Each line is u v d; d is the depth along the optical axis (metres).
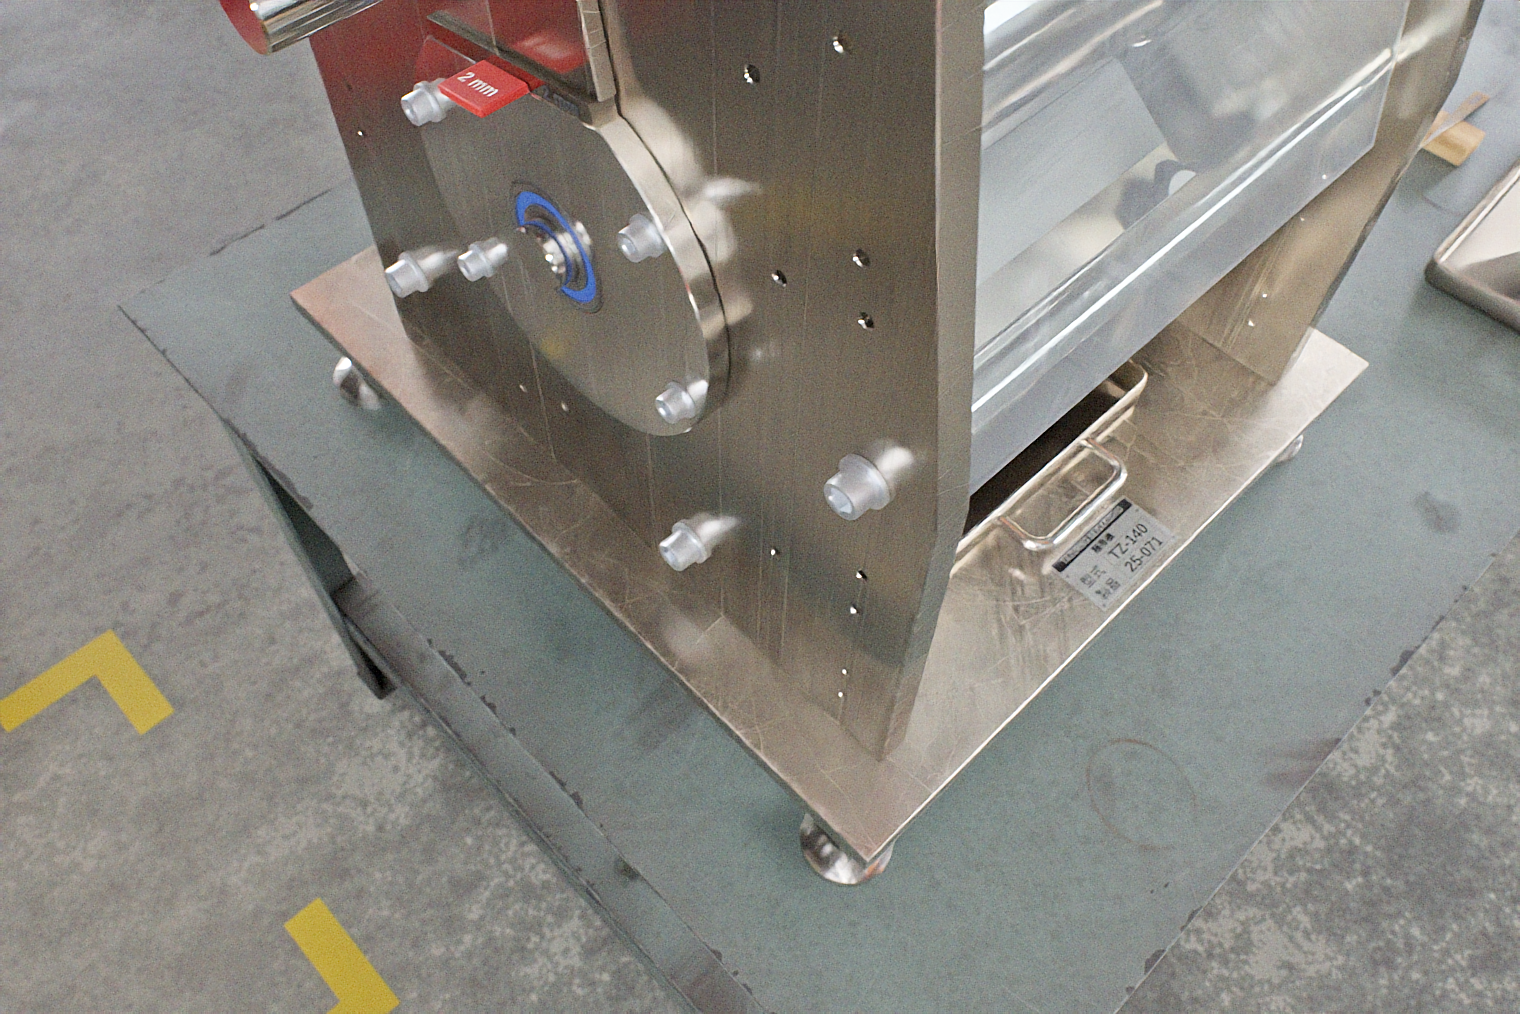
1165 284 0.831
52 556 1.544
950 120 0.349
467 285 0.702
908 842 0.732
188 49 2.084
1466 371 0.940
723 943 0.698
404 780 1.395
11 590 1.517
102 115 1.989
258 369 0.916
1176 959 1.306
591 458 0.719
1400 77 0.635
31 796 1.377
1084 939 0.704
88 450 1.633
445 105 0.549
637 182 0.465
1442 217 1.030
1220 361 0.825
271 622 1.500
